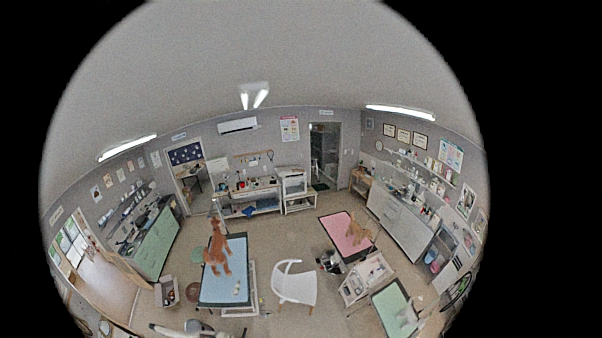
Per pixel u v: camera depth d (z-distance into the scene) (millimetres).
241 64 413
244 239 1900
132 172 2243
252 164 3289
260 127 2827
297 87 964
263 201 3588
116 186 1728
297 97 1563
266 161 3293
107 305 976
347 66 388
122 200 1783
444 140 705
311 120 2889
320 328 1192
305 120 2882
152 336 932
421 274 1101
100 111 195
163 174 3078
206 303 1120
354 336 917
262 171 3406
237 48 273
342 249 1485
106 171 1442
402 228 1746
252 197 3731
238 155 3127
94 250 2372
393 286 810
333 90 1000
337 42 208
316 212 3270
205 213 3871
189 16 71
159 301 1447
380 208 2468
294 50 312
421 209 1294
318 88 975
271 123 2861
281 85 879
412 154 1603
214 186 3447
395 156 2103
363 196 3136
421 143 1291
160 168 2986
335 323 1191
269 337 1206
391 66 217
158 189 3253
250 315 1478
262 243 2710
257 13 111
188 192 4582
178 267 2298
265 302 1682
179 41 145
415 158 1503
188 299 1369
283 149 3189
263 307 1615
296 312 1479
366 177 2945
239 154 3120
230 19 122
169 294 1619
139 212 2378
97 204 1189
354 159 3487
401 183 2071
